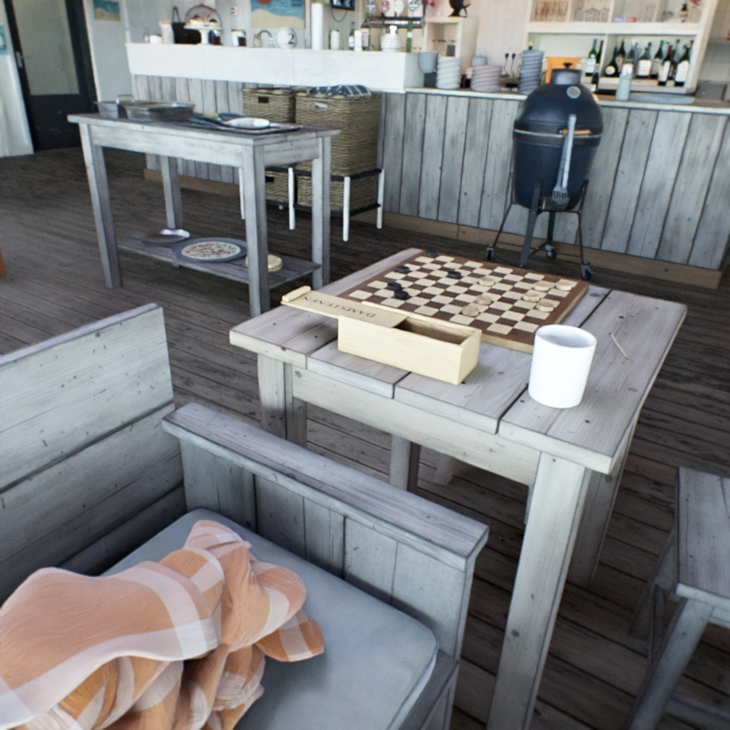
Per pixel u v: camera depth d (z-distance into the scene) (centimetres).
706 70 706.4
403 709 78.4
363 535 91.7
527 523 92.0
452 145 425.4
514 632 101.5
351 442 210.0
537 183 346.1
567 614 147.7
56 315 299.4
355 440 211.2
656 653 111.0
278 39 465.9
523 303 119.8
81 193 545.5
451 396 89.5
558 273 385.5
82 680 55.1
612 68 525.5
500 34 599.6
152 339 98.2
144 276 354.2
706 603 96.7
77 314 301.4
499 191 418.9
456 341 98.2
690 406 240.2
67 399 87.9
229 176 548.4
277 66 474.2
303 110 417.1
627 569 161.5
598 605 150.5
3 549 85.7
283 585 78.9
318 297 107.2
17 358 80.2
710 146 343.7
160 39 552.0
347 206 424.7
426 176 444.5
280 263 297.7
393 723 75.5
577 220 397.8
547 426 82.9
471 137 415.9
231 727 69.8
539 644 99.5
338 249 416.4
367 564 93.6
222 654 67.9
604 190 382.4
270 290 340.8
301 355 100.6
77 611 62.8
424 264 140.2
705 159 347.2
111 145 295.4
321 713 74.8
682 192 359.4
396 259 148.3
